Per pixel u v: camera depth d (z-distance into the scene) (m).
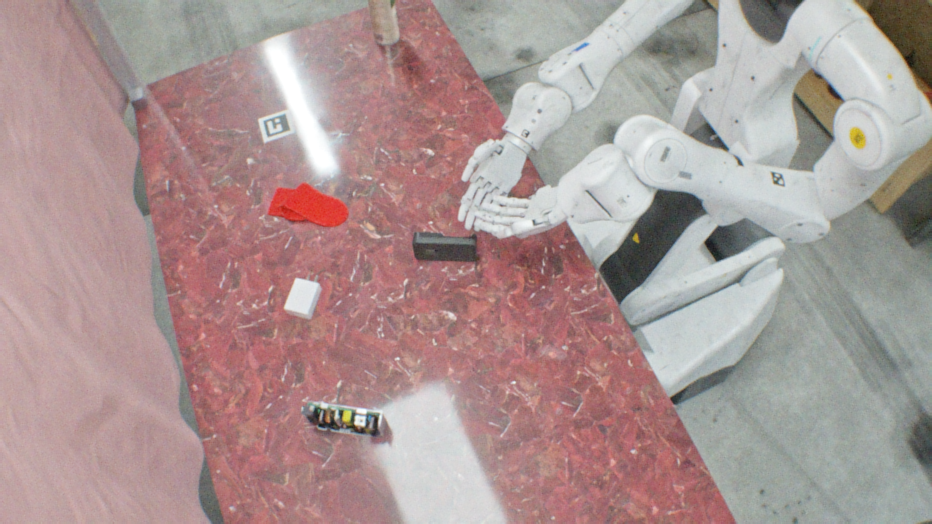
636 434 1.056
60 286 0.751
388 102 1.400
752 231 1.561
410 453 1.048
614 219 0.908
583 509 1.001
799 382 1.847
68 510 0.564
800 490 1.693
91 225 0.971
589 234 1.661
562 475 1.027
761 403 1.821
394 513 1.002
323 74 1.444
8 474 0.489
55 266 0.751
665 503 1.001
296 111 1.393
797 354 1.889
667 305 1.513
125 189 1.243
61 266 0.770
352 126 1.369
